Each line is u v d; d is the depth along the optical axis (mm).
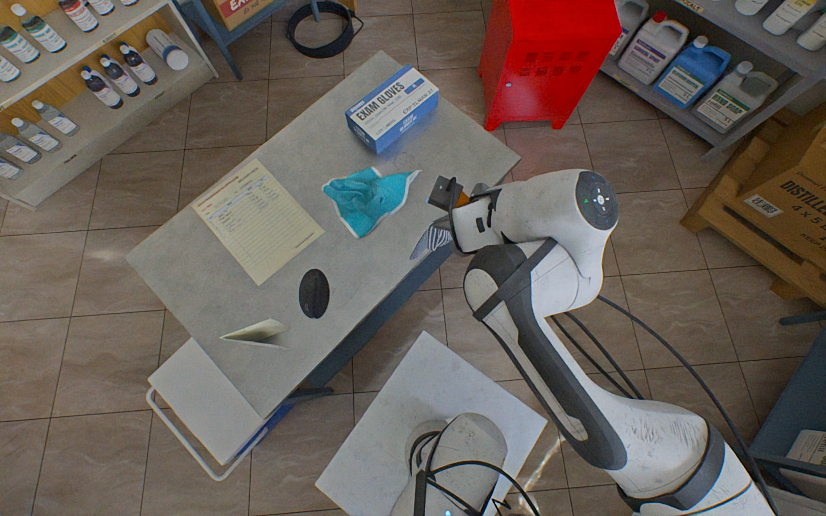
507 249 440
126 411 1563
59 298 1706
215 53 2137
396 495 909
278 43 2160
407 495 598
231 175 1045
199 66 1968
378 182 1019
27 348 1639
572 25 1434
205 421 1276
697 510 343
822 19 1333
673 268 1754
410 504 583
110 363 1620
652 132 1981
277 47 2151
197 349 1348
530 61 1707
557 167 1916
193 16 1938
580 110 2023
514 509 1457
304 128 1092
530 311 413
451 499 570
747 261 1765
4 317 1680
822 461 1200
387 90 1049
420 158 1062
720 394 1586
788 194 1552
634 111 2022
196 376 1320
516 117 1878
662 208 1848
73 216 1829
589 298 480
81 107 1879
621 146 1955
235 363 892
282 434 1536
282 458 1510
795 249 1659
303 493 1472
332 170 1050
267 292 944
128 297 1708
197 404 1292
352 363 1623
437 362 1004
